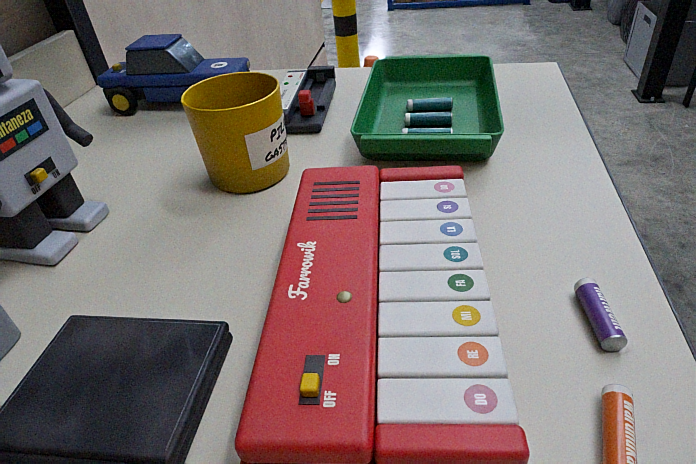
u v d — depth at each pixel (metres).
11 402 0.270
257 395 0.235
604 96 2.494
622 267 0.336
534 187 0.420
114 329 0.307
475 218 0.393
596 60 2.880
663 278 1.481
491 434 0.214
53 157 0.391
